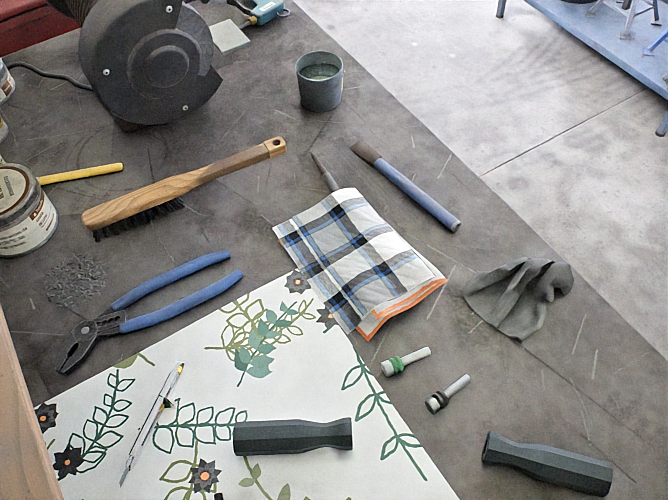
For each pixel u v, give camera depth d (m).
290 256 0.768
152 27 0.707
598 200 1.925
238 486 0.601
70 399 0.664
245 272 0.756
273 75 0.981
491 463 0.591
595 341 0.681
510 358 0.673
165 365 0.684
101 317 0.710
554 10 2.326
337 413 0.640
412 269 0.721
